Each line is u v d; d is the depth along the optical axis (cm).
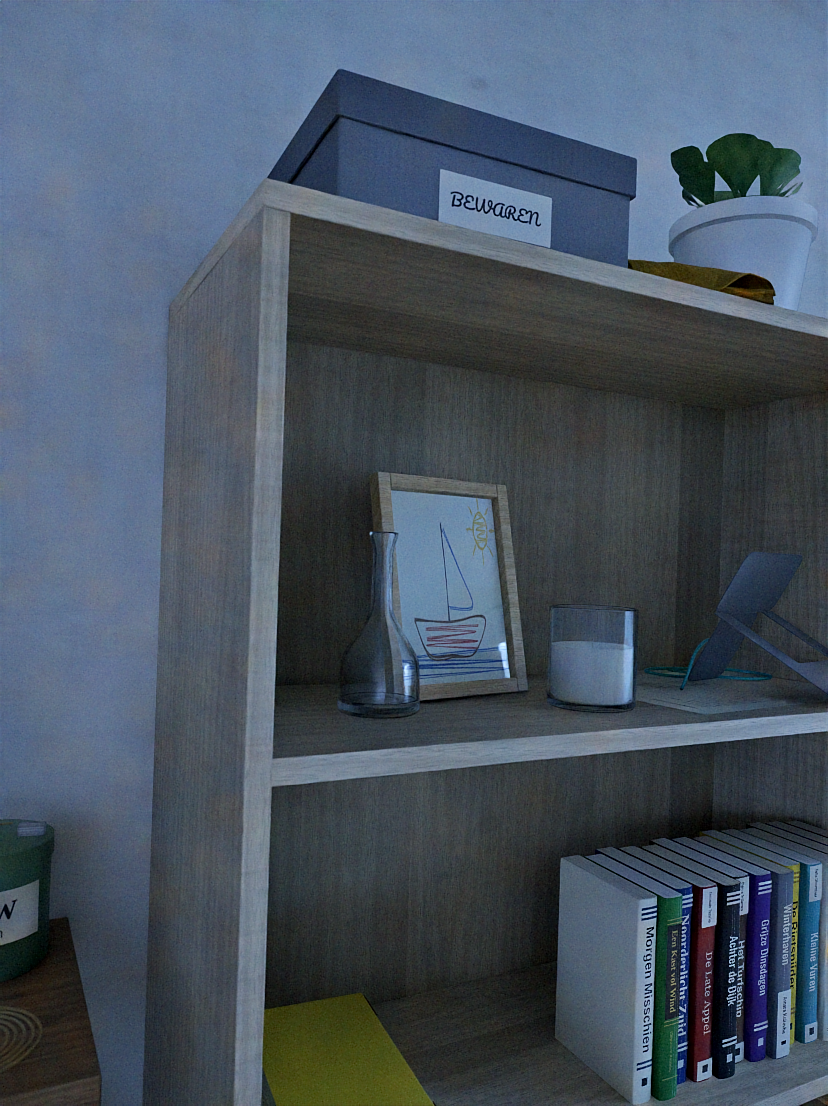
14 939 61.9
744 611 91.1
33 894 63.2
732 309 68.7
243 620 51.2
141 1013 76.5
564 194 65.6
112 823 75.1
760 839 88.6
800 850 85.5
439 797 89.6
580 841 98.6
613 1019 73.7
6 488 70.8
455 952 90.7
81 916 74.0
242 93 79.8
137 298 75.6
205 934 57.2
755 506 104.0
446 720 65.8
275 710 67.6
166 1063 67.4
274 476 50.7
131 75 75.1
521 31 94.6
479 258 57.7
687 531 106.0
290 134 82.1
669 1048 72.1
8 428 70.8
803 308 117.3
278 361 50.7
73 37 72.8
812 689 90.1
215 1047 54.0
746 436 105.6
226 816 53.3
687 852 83.8
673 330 73.5
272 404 50.6
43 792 72.4
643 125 103.2
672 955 72.1
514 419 93.5
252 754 50.2
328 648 83.4
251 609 50.1
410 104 59.4
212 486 59.4
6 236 70.6
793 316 72.1
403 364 86.9
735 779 105.5
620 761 101.3
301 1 82.4
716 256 83.7
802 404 98.4
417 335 77.8
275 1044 67.3
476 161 62.2
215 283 60.5
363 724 63.1
